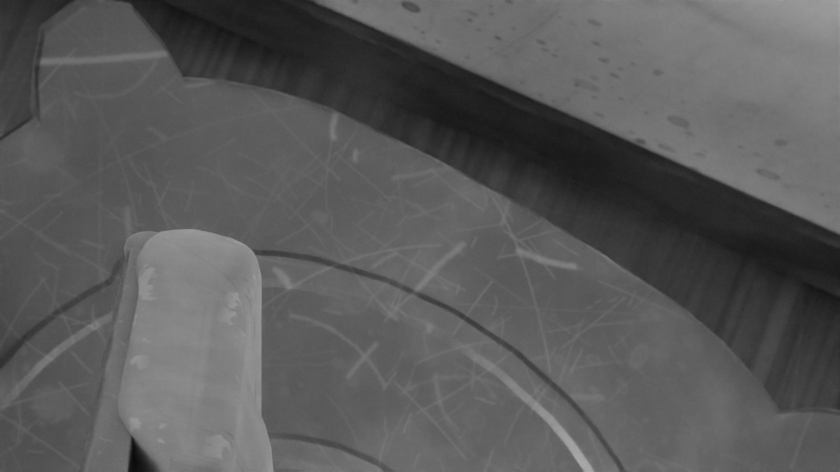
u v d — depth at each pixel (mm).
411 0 965
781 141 957
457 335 614
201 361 184
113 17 607
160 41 609
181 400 178
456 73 1028
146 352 184
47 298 594
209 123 608
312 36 1051
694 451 624
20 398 588
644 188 1083
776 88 895
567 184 1120
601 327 624
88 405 592
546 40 947
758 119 940
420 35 1008
